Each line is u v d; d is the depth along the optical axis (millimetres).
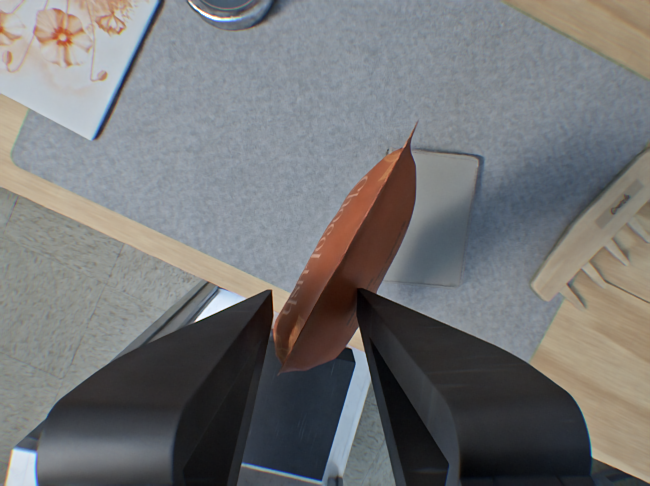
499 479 69
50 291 1331
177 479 70
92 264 1327
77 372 1361
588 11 392
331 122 391
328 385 1130
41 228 1310
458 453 68
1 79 373
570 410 71
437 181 388
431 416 80
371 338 126
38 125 383
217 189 394
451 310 413
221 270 406
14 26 369
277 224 399
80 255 1323
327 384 1130
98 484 68
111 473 67
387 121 393
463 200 391
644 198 402
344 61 386
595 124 399
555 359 426
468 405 71
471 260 409
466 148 398
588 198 406
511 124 397
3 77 373
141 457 67
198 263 404
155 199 393
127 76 381
